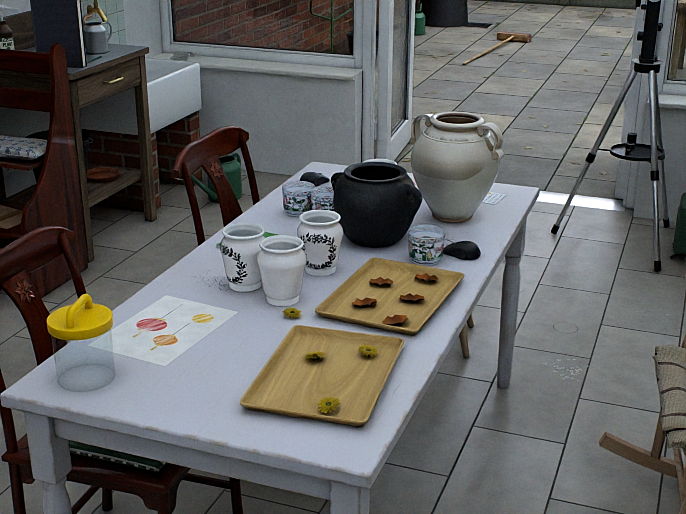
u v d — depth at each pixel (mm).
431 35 9648
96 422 1961
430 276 2564
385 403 2000
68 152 4165
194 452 1961
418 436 3194
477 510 2843
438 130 2849
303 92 5439
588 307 4075
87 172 4854
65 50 4216
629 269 4436
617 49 9045
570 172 5715
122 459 2253
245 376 2098
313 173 3247
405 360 2165
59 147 4102
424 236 2658
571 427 3245
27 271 2408
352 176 2702
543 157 5981
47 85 4220
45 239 2459
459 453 3106
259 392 2035
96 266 4445
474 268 2628
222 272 2598
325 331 2257
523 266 4463
